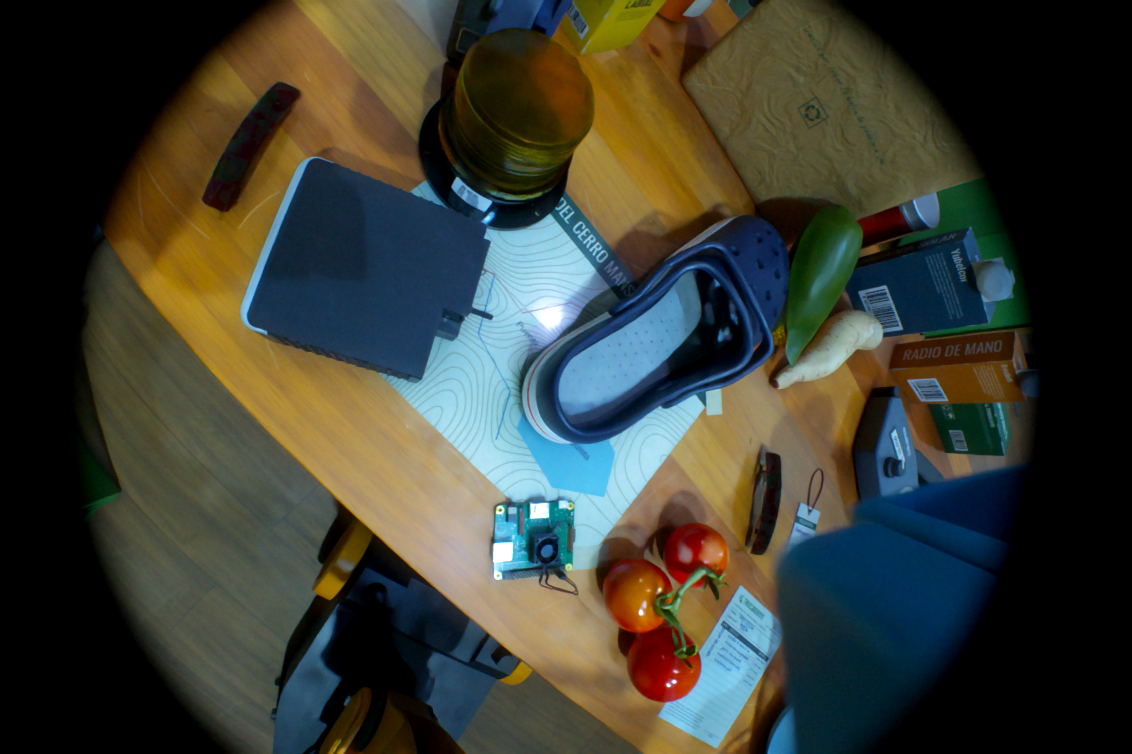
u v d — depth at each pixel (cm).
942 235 39.2
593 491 34.8
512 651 31.8
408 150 29.8
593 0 30.9
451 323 28.5
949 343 46.5
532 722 125.3
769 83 33.9
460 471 30.7
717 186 41.2
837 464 47.3
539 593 32.8
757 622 41.8
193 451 94.3
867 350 50.4
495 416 31.8
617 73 37.2
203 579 93.7
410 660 96.6
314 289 23.1
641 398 33.2
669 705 37.3
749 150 39.7
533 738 125.2
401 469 29.2
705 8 38.1
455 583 30.3
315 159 23.2
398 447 29.1
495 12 25.1
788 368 42.2
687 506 38.5
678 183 39.3
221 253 25.1
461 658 99.1
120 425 87.4
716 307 36.7
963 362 43.6
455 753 68.7
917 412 55.2
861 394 49.5
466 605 30.6
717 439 40.1
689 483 38.7
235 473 97.9
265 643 98.4
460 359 30.9
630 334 33.2
